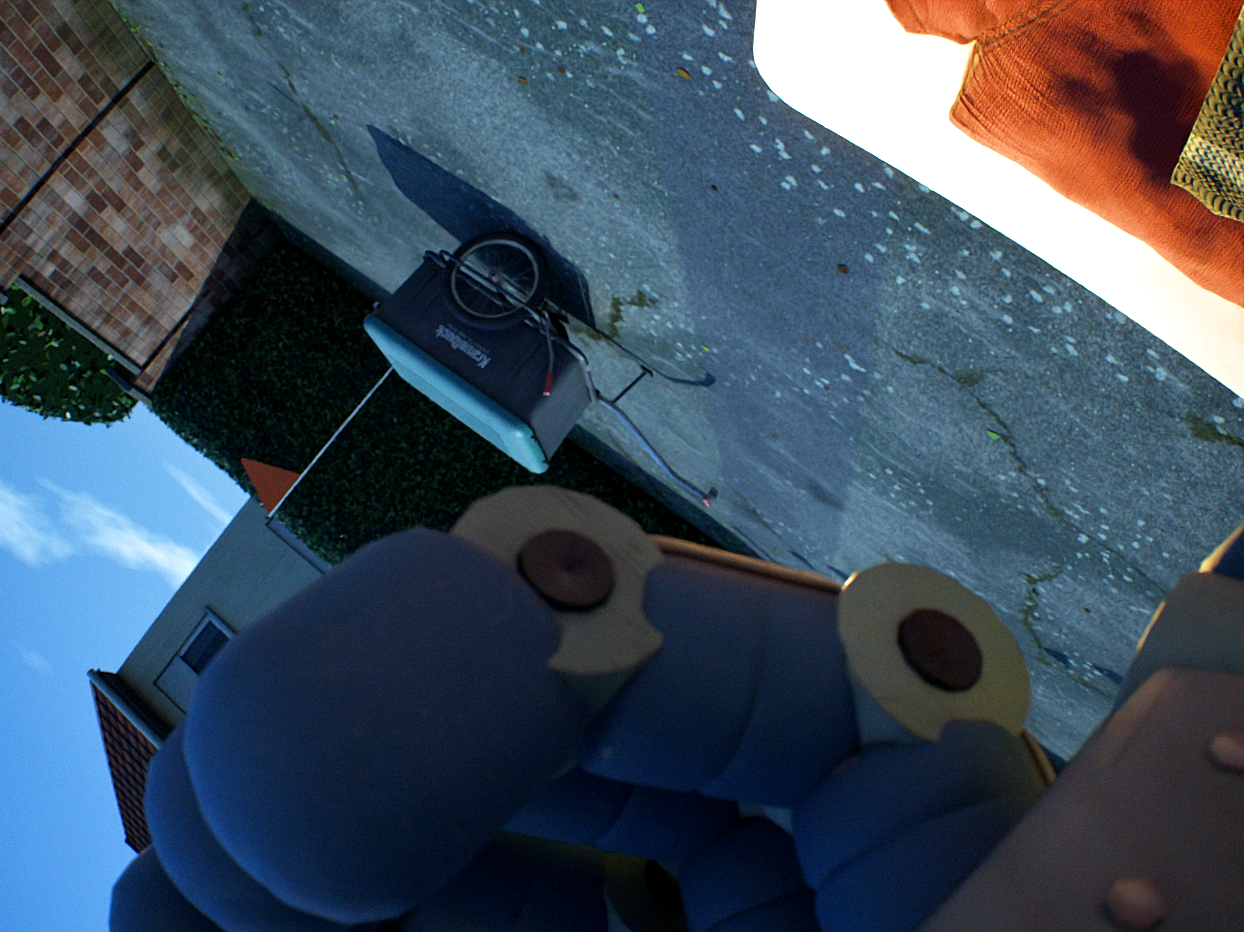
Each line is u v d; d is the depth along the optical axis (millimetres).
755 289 2745
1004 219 583
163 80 5123
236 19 3526
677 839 62
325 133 4103
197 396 6666
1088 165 454
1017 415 2350
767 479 4285
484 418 3543
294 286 6864
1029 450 2458
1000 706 51
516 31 2326
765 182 2219
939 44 492
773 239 2428
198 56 4324
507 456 6429
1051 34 415
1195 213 426
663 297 3253
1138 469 2154
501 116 2825
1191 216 429
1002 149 494
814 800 50
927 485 3132
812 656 50
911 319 2313
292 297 6862
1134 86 403
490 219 3701
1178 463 2011
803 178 2100
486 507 50
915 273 2128
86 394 6876
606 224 3032
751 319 2941
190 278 6451
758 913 58
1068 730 4547
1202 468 1956
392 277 5755
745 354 3213
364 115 3580
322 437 6522
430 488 6382
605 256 3272
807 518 4398
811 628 51
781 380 3201
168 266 6182
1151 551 2438
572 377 3613
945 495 3101
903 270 2151
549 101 2550
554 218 3270
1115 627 3046
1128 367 1863
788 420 3480
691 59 1976
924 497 3239
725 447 4287
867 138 607
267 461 6507
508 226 3638
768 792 51
